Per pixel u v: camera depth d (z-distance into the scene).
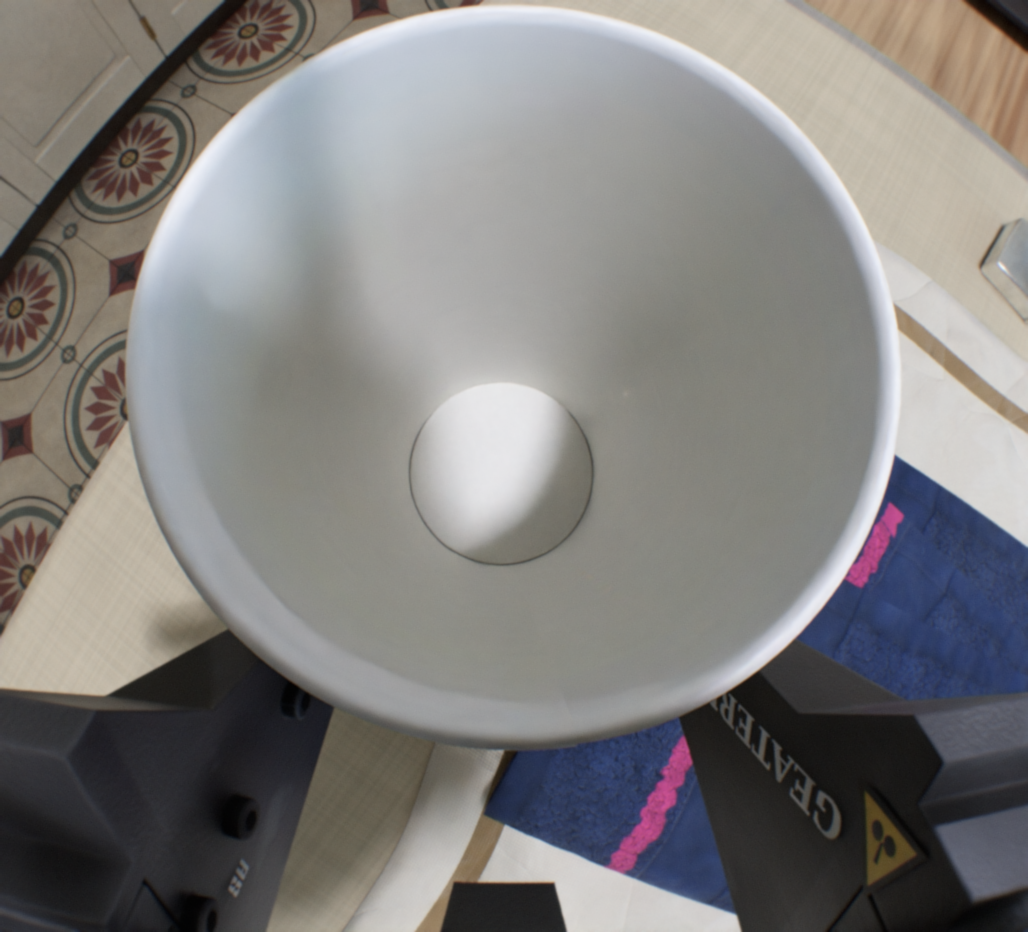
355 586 0.096
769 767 0.075
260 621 0.060
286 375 0.104
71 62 0.844
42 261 1.079
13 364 1.052
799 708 0.070
